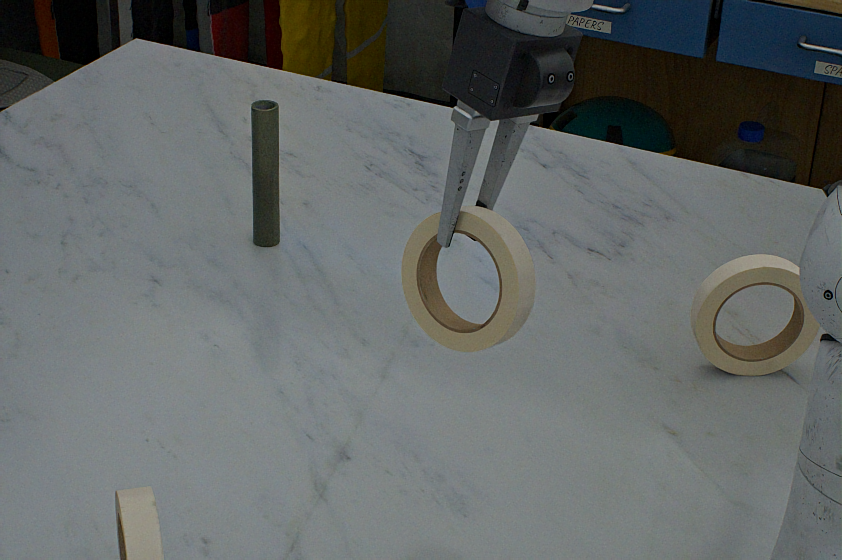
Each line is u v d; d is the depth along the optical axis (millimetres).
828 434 1064
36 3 3244
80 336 1490
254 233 1652
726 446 1374
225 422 1378
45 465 1315
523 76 1173
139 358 1461
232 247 1650
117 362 1454
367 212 1730
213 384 1428
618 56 3331
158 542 1073
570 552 1243
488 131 1925
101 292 1561
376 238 1679
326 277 1603
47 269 1597
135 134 1881
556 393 1436
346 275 1608
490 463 1340
